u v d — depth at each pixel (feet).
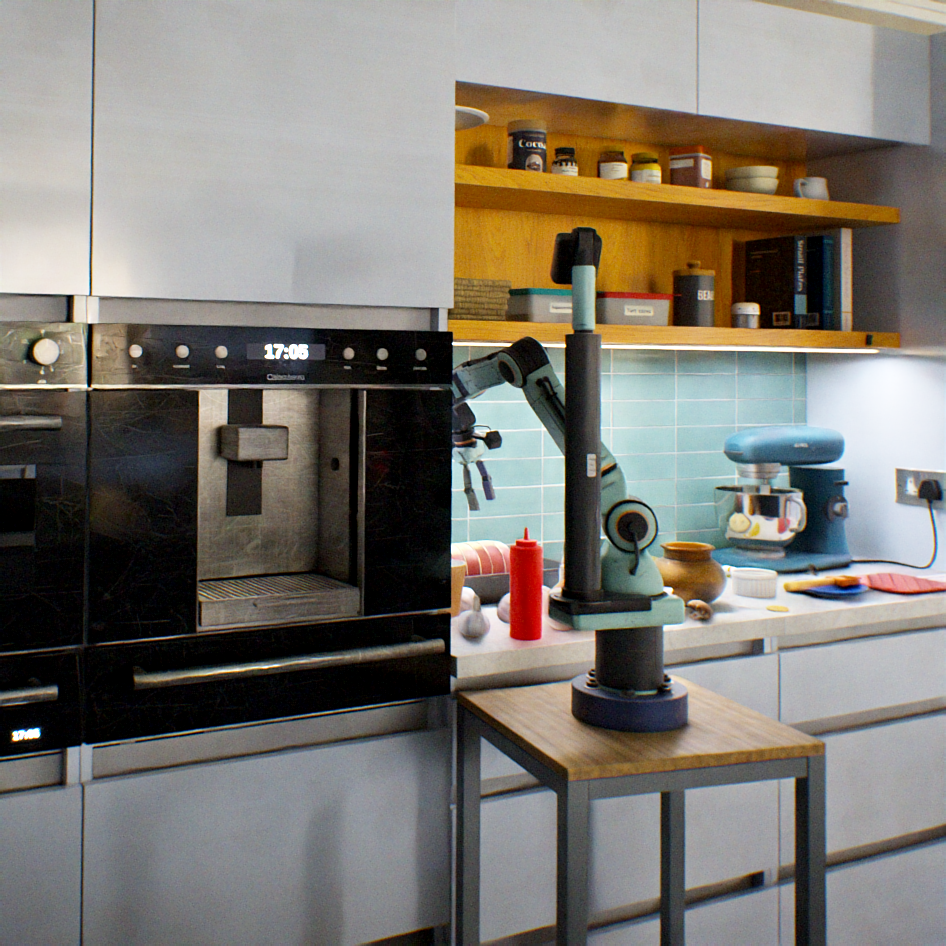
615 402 9.278
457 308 7.687
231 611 5.739
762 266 9.549
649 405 9.434
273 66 5.889
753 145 9.536
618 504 5.778
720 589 7.527
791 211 8.880
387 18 6.191
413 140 6.250
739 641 7.450
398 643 5.969
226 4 5.781
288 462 6.464
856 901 7.668
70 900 5.361
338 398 6.355
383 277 6.153
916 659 7.970
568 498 5.609
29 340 5.320
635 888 6.842
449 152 6.351
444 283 6.322
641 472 9.385
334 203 6.031
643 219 9.323
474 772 6.162
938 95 9.162
